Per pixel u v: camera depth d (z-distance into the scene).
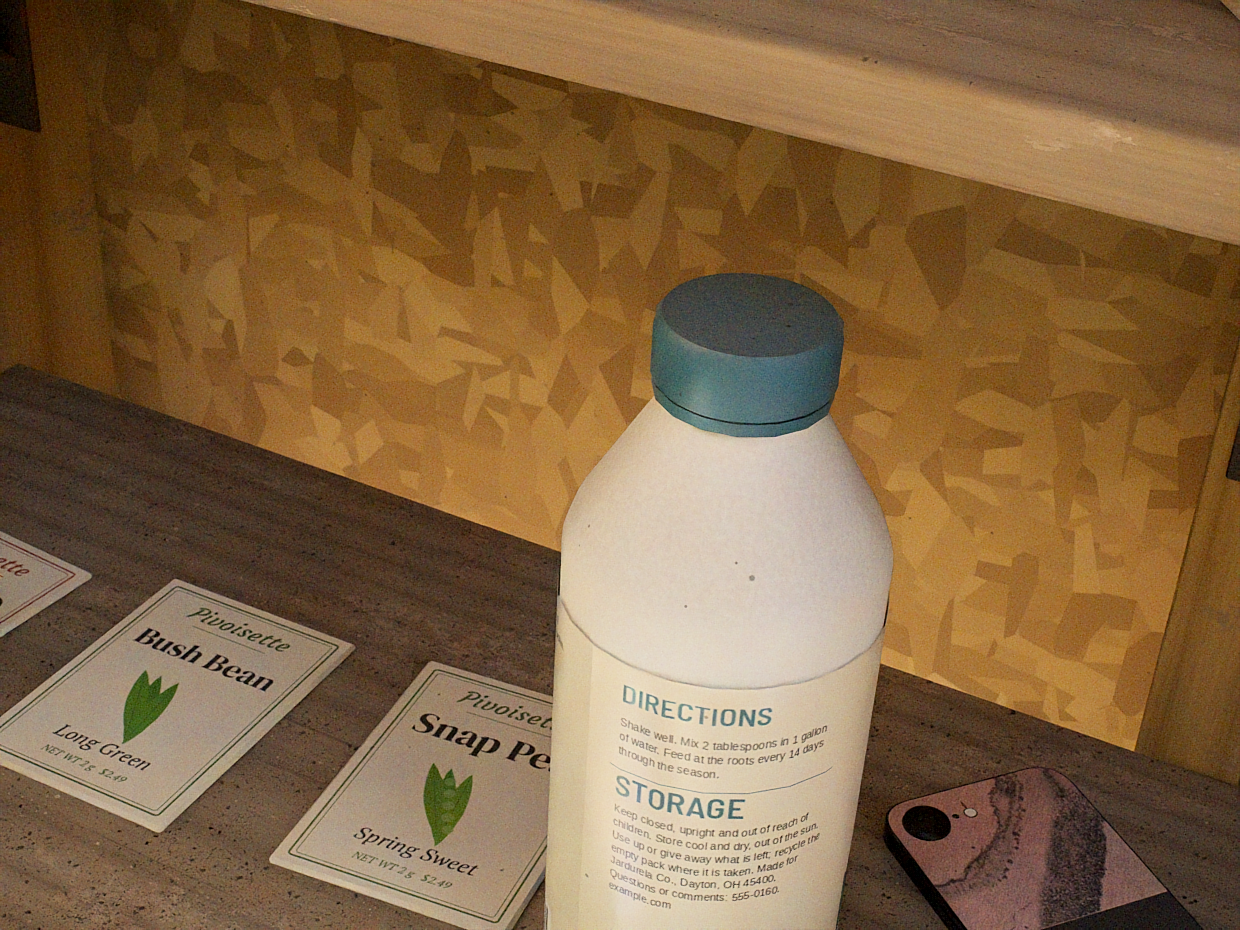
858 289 0.761
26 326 0.920
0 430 0.831
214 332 0.943
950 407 0.767
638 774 0.485
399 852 0.625
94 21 0.885
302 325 0.913
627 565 0.462
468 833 0.634
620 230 0.801
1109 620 0.778
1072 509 0.762
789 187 0.754
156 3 0.862
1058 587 0.782
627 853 0.501
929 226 0.733
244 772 0.658
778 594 0.456
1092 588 0.775
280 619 0.725
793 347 0.443
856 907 0.618
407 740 0.671
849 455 0.477
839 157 0.738
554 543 0.902
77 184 0.922
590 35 0.388
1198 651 0.660
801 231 0.761
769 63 0.372
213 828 0.634
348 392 0.919
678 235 0.789
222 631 0.717
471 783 0.654
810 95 0.372
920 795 0.665
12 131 0.873
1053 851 0.633
